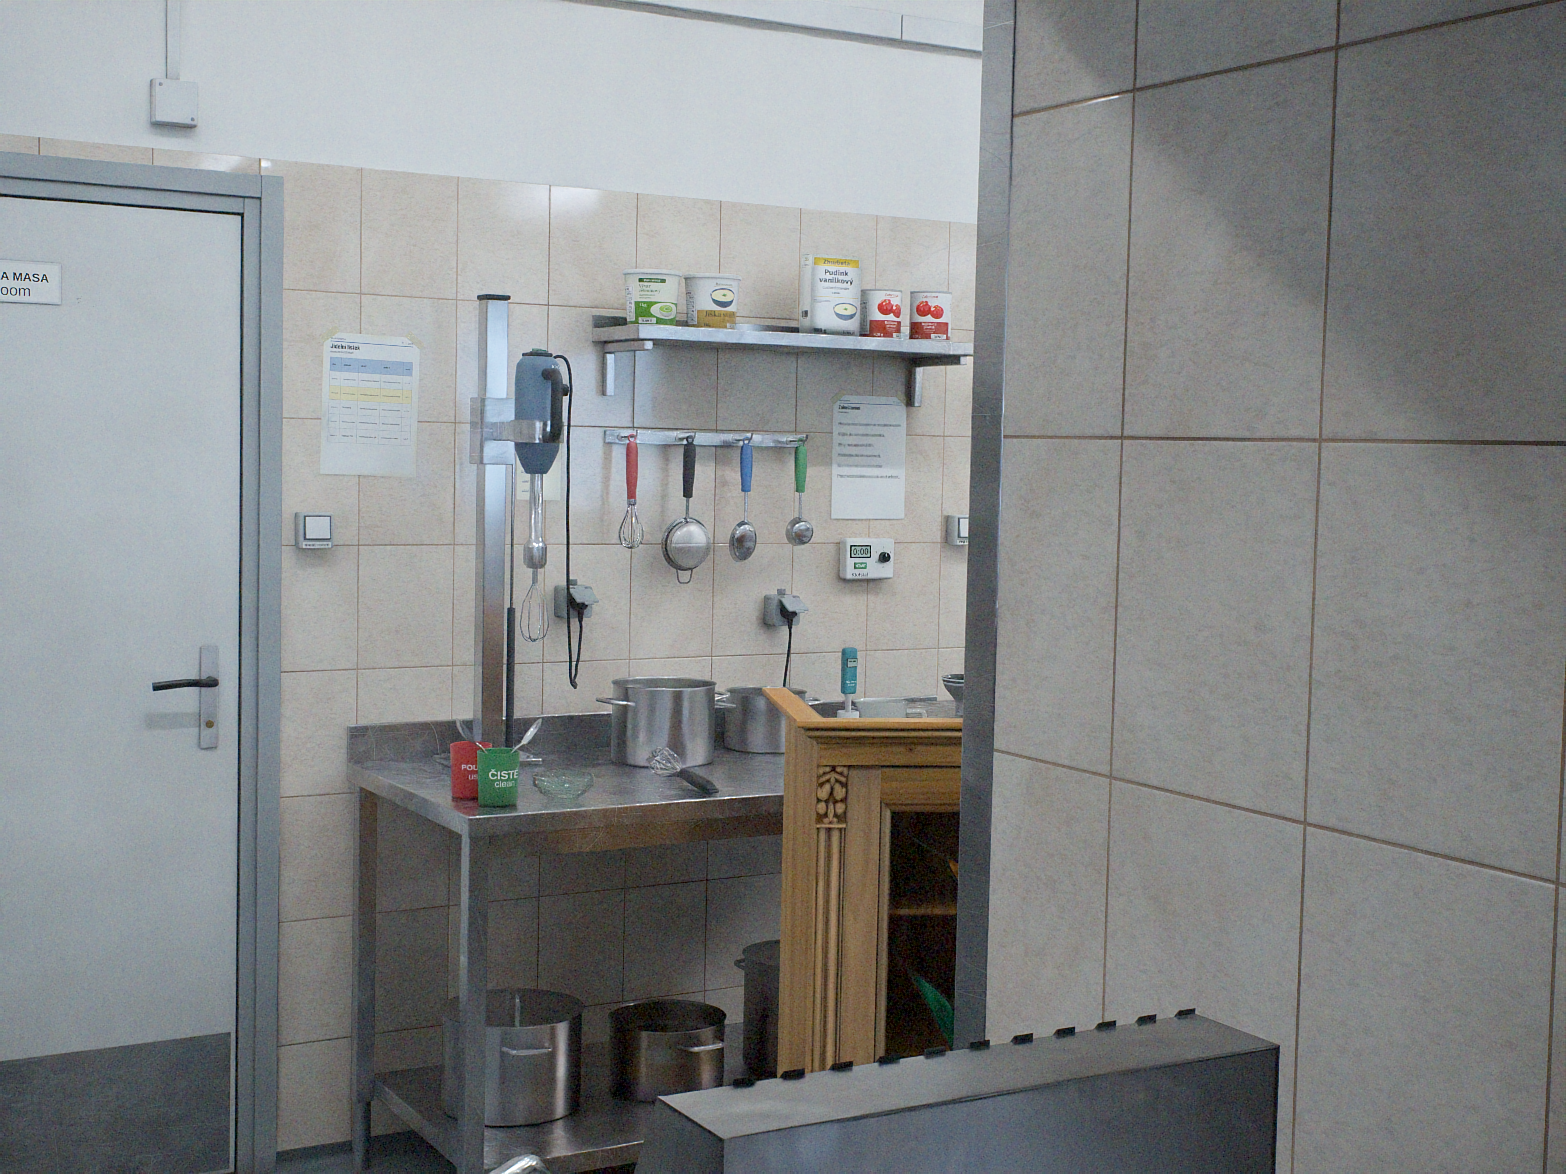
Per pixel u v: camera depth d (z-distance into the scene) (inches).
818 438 192.97
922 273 197.61
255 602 166.98
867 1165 27.05
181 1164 167.35
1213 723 60.09
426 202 172.15
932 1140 27.56
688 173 184.44
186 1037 166.89
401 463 172.46
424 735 173.23
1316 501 56.43
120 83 159.32
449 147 173.00
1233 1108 30.28
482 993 149.24
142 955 164.66
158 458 162.64
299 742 169.77
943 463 200.36
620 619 183.83
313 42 166.64
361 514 171.12
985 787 69.85
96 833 162.20
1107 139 63.95
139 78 160.01
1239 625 59.09
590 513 181.65
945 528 200.97
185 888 166.02
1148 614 62.53
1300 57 56.77
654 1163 27.65
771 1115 26.88
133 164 159.59
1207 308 60.09
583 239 179.55
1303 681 56.91
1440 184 52.52
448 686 176.02
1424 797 53.21
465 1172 149.53
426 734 173.31
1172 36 61.29
